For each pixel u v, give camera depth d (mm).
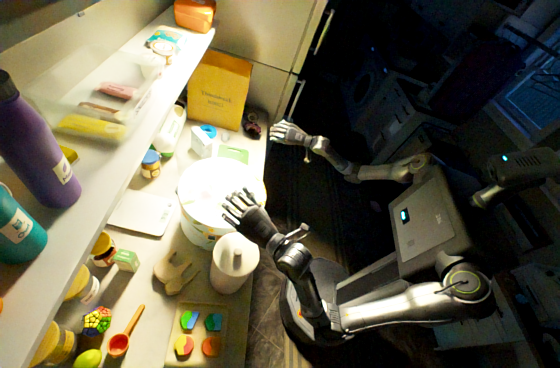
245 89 1171
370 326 695
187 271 844
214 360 694
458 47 2580
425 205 834
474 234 652
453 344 1714
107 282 751
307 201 2440
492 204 683
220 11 1181
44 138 319
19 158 309
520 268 1510
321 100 3892
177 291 767
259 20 1204
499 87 2098
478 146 2342
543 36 1933
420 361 1781
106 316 654
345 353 1664
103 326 645
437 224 755
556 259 1603
